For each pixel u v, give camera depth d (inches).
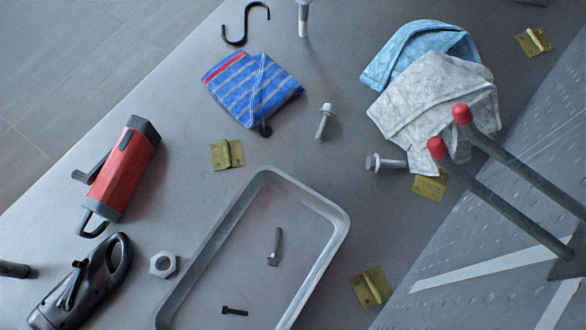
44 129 66.35
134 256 22.14
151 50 70.73
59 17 72.90
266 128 23.62
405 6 26.94
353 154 23.82
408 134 22.95
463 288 11.68
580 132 11.95
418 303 15.14
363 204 22.91
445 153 7.32
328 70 25.54
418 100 21.86
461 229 17.13
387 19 26.64
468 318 9.83
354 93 25.03
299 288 21.10
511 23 26.46
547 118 17.01
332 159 23.74
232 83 24.76
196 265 20.81
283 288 21.11
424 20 24.56
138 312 21.27
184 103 24.92
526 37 26.00
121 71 69.51
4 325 21.15
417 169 23.19
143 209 22.93
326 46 26.07
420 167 23.14
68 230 22.60
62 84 68.83
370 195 23.07
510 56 25.72
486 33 26.25
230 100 24.41
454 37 23.62
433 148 7.24
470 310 10.07
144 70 69.54
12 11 73.33
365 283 21.44
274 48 26.05
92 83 68.85
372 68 24.77
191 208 22.92
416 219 22.63
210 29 26.52
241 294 21.04
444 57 22.46
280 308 20.81
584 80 15.85
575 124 12.89
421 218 22.64
